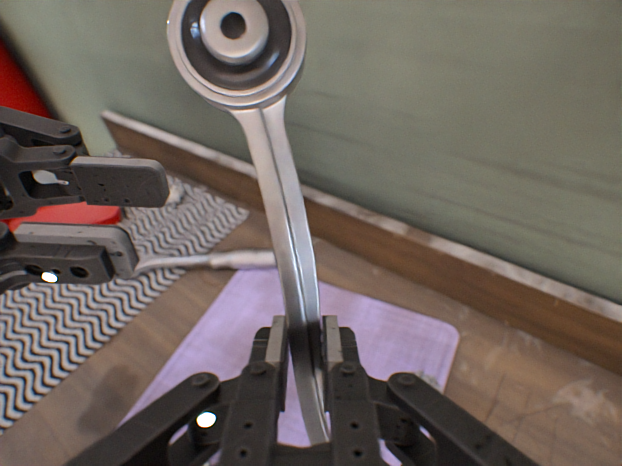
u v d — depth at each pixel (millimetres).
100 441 110
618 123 302
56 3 723
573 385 419
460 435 111
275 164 163
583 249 385
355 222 532
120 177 179
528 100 331
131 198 186
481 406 418
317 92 469
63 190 188
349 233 556
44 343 556
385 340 481
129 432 113
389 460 392
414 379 134
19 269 145
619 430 385
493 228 436
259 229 652
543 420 400
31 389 509
